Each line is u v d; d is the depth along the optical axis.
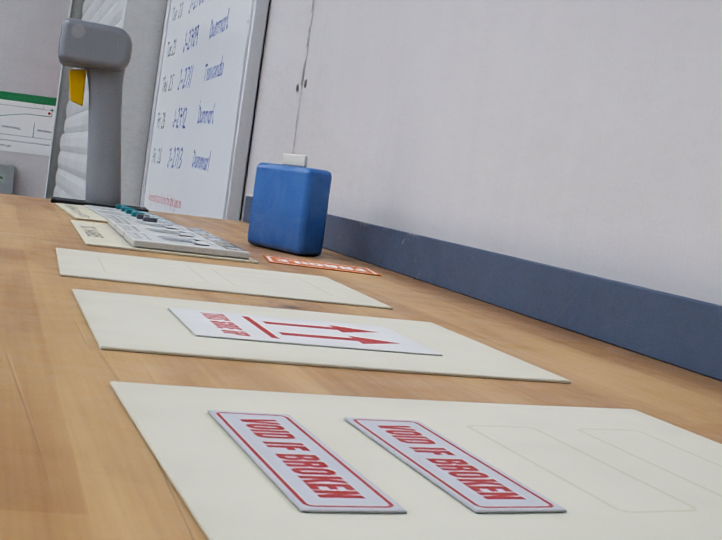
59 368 0.272
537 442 0.259
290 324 0.405
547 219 0.610
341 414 0.262
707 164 0.474
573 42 0.600
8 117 4.837
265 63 1.297
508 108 0.670
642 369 0.421
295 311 0.452
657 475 0.238
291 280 0.585
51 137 4.916
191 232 0.786
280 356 0.334
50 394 0.242
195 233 0.781
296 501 0.183
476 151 0.708
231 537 0.162
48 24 4.850
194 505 0.175
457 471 0.218
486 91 0.703
